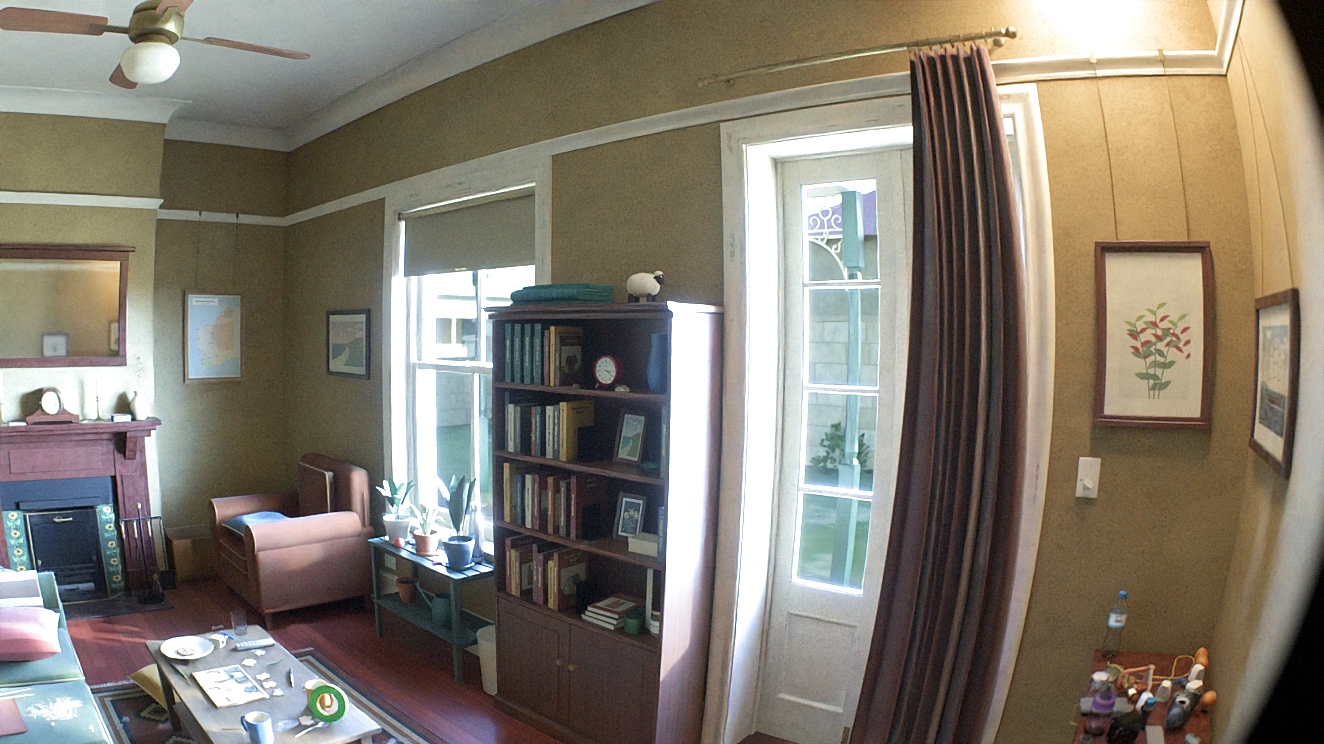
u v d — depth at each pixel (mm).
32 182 3469
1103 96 1580
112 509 3895
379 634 3748
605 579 2965
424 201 3875
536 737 2760
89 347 3813
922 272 1989
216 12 2866
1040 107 1741
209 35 3122
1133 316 1556
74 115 3633
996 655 1753
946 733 1800
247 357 5039
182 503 4638
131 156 3967
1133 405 1554
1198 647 1298
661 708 2409
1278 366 968
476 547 3447
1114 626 1458
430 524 3554
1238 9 904
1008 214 1738
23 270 3458
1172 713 997
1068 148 1688
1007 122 1863
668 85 2749
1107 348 1620
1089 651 1589
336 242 4618
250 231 5026
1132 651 1476
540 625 2825
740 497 2532
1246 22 886
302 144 5029
